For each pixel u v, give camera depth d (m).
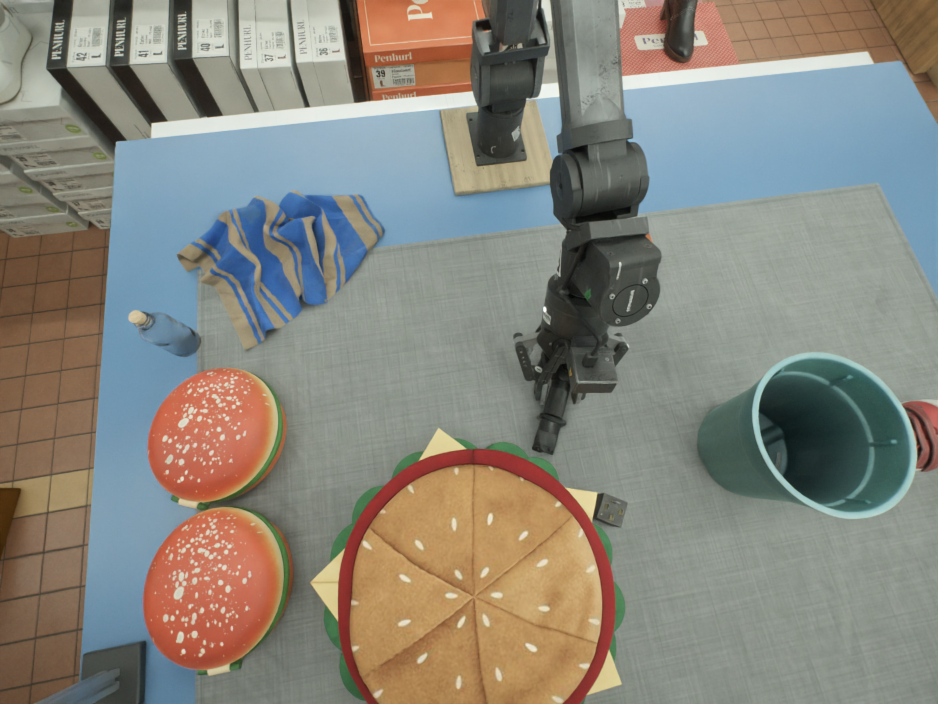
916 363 0.669
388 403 0.618
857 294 0.699
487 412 0.620
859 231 0.733
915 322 0.689
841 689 0.539
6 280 1.617
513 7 0.519
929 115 0.815
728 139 0.780
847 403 0.524
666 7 1.584
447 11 1.292
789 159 0.772
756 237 0.722
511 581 0.454
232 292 0.655
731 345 0.665
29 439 1.460
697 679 0.536
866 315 0.689
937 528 0.600
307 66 1.239
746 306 0.685
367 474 0.590
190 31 1.195
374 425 0.609
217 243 0.670
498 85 0.605
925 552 0.590
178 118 1.326
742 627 0.555
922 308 0.696
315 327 0.646
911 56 2.092
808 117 0.802
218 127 0.746
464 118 0.757
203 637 0.456
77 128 1.290
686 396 0.639
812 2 2.215
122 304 0.646
